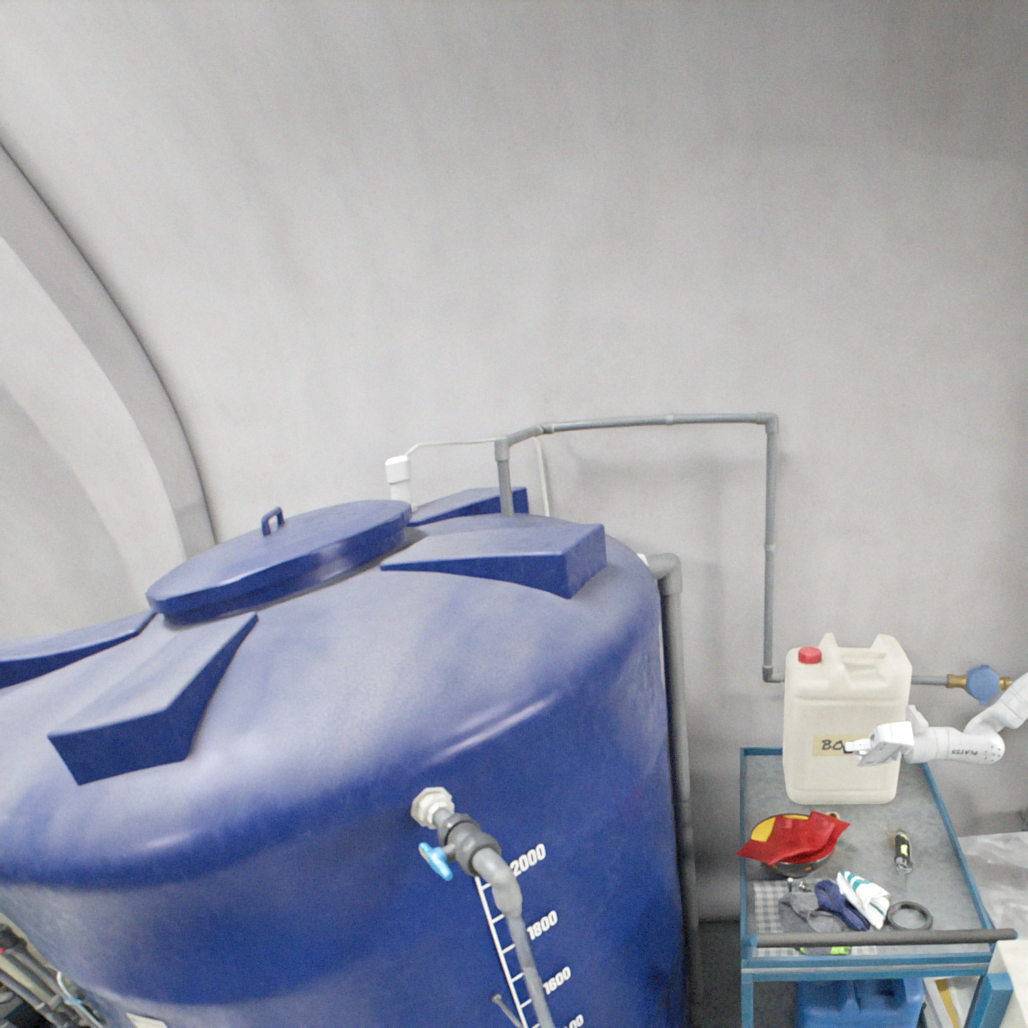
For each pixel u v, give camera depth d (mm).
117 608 1706
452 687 821
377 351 1378
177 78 1084
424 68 1061
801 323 1452
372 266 1239
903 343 1485
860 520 1800
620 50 1051
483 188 1165
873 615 1977
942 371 1532
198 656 732
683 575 1884
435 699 804
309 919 787
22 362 1207
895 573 1898
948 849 1767
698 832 2444
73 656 861
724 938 2646
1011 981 1188
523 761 914
